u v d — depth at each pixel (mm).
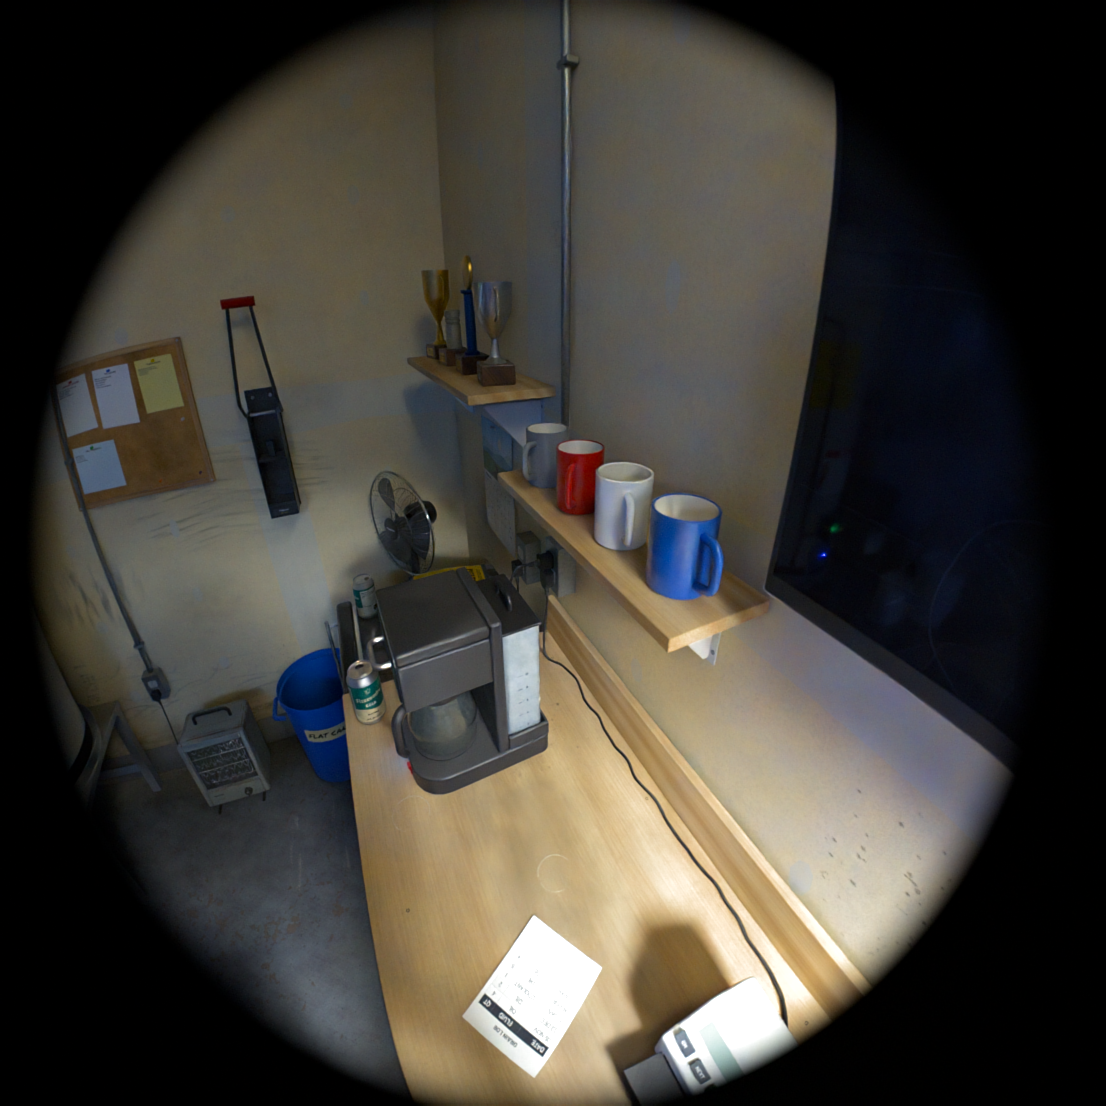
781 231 427
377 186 1395
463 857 715
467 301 1073
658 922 624
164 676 1690
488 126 1017
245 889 1446
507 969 574
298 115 1209
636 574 592
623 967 575
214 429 1465
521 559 1248
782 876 588
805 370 441
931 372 263
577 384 877
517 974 568
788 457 482
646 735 825
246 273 1333
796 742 537
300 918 1384
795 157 389
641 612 524
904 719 402
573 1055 484
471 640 700
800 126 373
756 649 576
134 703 1667
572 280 819
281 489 1637
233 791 1700
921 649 301
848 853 480
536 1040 499
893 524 308
